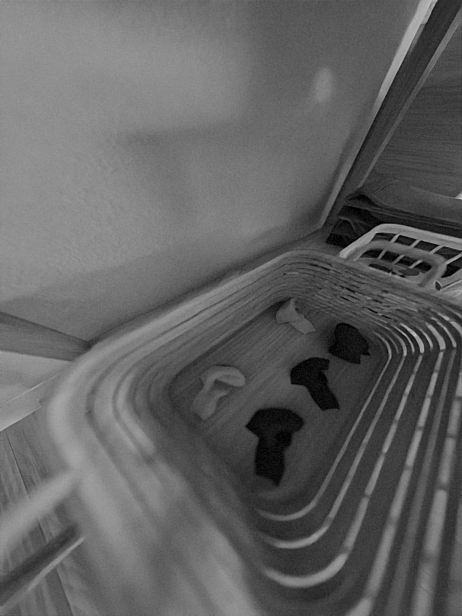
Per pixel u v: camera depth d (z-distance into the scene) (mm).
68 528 170
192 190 264
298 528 132
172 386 226
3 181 149
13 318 182
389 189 382
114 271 270
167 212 261
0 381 270
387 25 291
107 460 101
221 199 310
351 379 243
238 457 181
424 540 91
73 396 115
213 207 310
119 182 201
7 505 270
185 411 208
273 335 288
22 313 226
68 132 154
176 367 231
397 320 242
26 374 292
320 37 236
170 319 158
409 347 233
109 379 143
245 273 201
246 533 117
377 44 303
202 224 320
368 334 293
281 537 127
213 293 179
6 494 277
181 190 253
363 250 210
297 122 304
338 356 255
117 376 153
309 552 117
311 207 560
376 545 102
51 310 248
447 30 291
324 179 495
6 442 321
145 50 151
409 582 83
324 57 258
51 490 74
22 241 181
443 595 75
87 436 107
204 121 214
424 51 315
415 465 121
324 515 136
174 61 166
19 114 133
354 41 272
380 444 152
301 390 230
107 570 66
